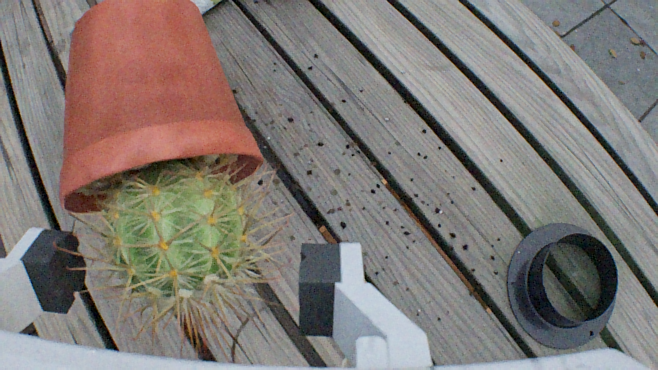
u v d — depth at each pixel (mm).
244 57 457
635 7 1567
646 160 412
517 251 376
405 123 426
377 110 432
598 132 425
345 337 104
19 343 68
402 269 375
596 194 398
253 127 432
